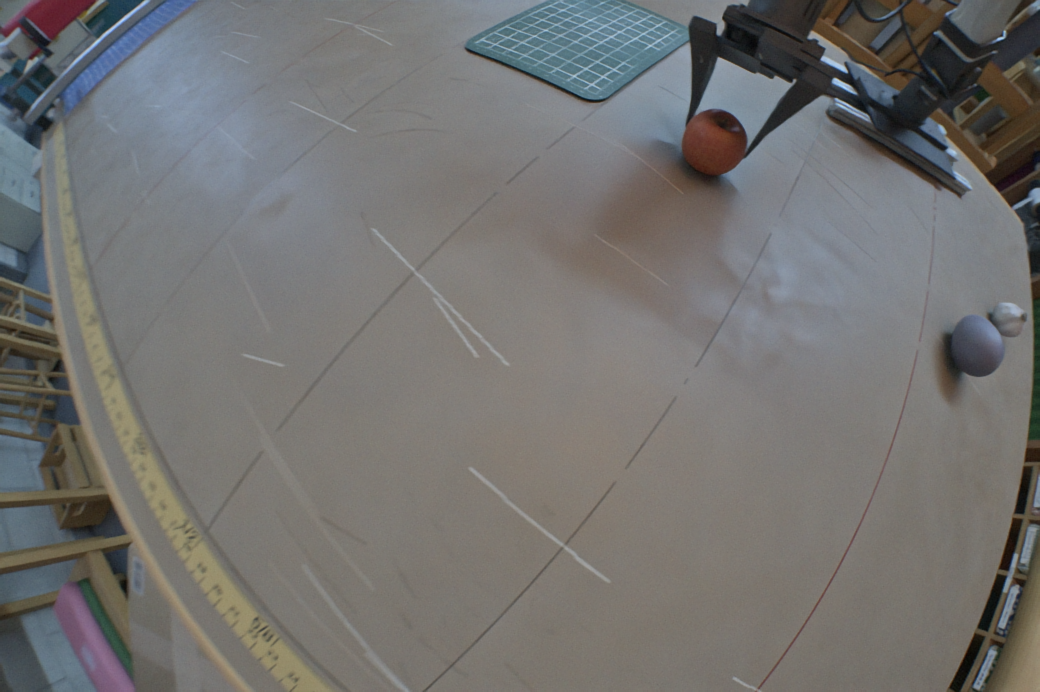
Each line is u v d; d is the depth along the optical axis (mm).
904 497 213
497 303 258
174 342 253
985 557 187
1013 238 300
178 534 208
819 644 185
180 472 223
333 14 397
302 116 323
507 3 383
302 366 247
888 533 206
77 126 393
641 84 328
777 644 189
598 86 320
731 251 271
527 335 252
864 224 285
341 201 286
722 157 254
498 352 249
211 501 218
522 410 239
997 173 1337
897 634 179
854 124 325
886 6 638
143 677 427
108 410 234
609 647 196
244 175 302
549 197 283
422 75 333
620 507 222
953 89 221
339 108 323
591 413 238
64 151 370
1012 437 219
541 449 232
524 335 252
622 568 211
